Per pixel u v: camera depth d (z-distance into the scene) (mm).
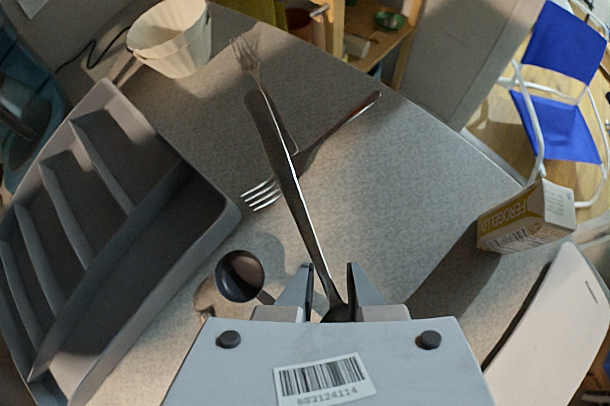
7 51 213
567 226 140
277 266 252
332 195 268
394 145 279
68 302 217
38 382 206
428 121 285
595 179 1098
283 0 447
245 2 512
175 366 228
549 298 197
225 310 243
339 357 62
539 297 200
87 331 239
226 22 366
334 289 130
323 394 52
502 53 717
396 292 235
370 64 785
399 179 267
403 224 254
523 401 168
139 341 238
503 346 194
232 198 276
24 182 271
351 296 113
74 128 286
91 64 383
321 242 255
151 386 222
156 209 265
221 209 269
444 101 1132
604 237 748
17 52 237
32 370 191
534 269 225
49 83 333
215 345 67
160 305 232
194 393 52
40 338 222
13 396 193
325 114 297
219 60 339
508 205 188
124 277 256
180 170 259
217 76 330
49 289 233
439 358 57
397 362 58
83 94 359
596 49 686
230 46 346
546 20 722
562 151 981
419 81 1151
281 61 328
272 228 263
